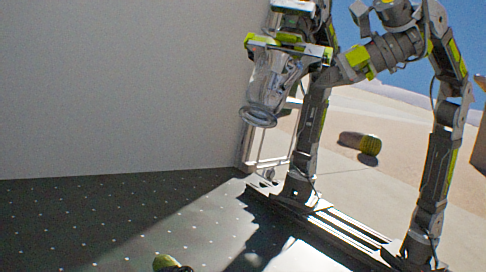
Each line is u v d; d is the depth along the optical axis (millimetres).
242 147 1347
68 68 822
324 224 954
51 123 838
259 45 681
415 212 769
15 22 666
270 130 6573
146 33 948
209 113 1217
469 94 627
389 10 458
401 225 3244
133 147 1054
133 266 624
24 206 692
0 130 732
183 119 1150
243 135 1346
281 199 1040
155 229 784
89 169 968
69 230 669
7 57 685
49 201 755
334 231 922
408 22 469
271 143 5519
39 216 678
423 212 751
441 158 685
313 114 980
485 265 2591
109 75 916
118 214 802
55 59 786
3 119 730
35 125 805
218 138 1285
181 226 830
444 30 513
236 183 1210
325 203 1102
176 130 1146
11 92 725
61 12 747
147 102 1035
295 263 778
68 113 866
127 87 970
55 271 528
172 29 1001
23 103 760
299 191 1043
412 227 797
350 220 1026
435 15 488
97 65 879
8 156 769
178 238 772
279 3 640
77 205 783
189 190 1057
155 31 965
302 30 687
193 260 701
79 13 784
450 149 654
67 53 804
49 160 866
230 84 1235
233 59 1204
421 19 508
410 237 776
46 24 731
